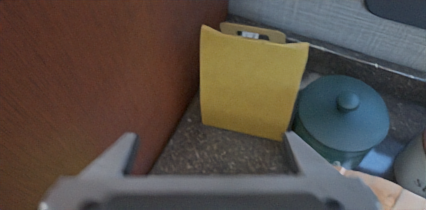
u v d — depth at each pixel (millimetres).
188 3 419
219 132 517
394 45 486
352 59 514
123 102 357
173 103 489
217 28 553
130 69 347
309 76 568
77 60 268
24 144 247
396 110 527
